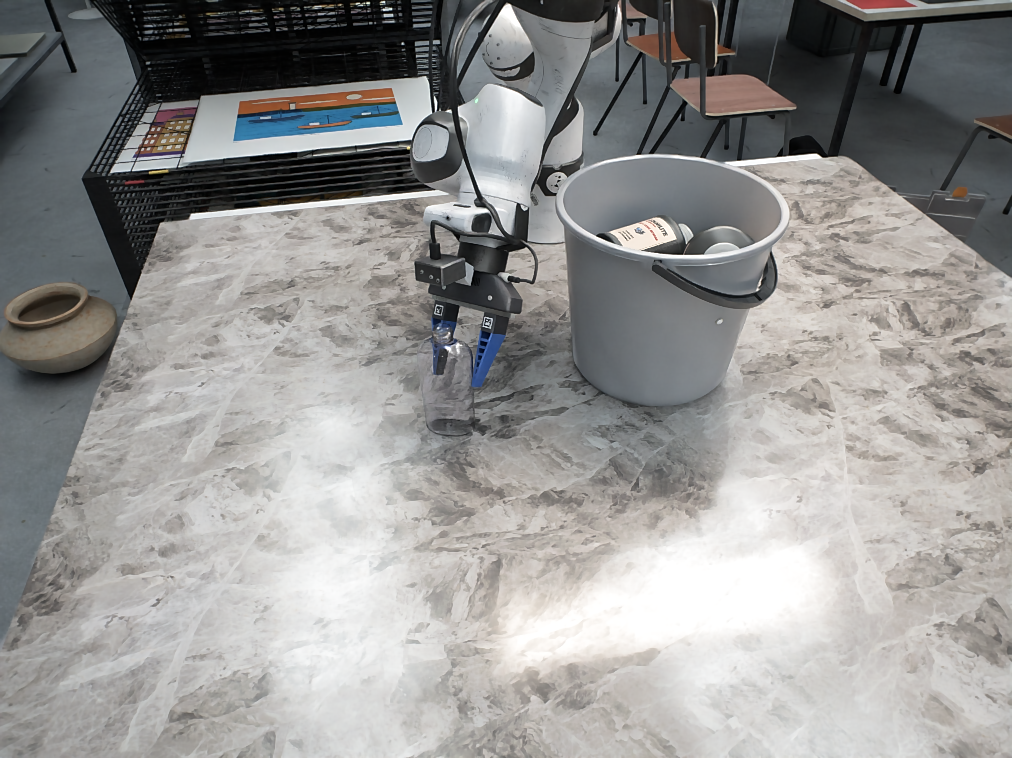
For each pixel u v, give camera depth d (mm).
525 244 855
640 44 3369
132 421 968
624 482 871
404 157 2125
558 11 805
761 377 1015
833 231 1326
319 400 994
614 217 1036
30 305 2256
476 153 843
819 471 879
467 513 839
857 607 737
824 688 674
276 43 2771
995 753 627
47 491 1919
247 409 983
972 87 4143
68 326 2174
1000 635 711
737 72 4414
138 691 683
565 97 922
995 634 712
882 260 1247
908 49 3948
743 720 653
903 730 643
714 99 2804
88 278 2730
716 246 855
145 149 2183
